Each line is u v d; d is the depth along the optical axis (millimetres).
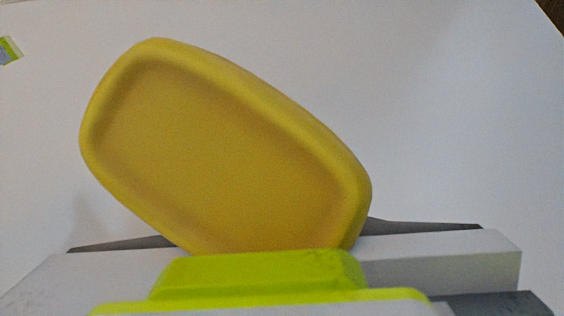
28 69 686
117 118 82
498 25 643
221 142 81
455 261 82
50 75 670
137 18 751
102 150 83
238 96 79
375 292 55
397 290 55
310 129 79
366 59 621
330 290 56
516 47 607
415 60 609
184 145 82
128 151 83
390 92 572
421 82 579
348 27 674
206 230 83
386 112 550
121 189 83
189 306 55
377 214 456
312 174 80
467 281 83
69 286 80
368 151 512
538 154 486
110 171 83
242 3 749
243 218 82
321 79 602
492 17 657
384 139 521
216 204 82
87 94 631
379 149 512
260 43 670
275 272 58
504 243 84
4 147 576
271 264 61
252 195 81
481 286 83
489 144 501
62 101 626
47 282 82
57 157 555
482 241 86
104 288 79
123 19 754
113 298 75
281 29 688
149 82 81
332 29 675
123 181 83
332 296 55
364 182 82
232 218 82
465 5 683
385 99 565
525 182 464
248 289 56
